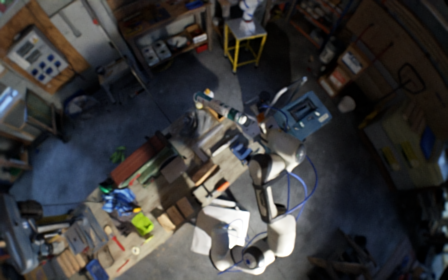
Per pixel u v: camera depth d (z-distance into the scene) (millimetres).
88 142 2096
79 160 2014
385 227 1668
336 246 1658
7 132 1579
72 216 812
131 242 994
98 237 970
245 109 2228
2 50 851
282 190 1907
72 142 2096
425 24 920
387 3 1103
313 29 2650
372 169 1949
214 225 1168
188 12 1690
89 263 897
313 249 1669
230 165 1165
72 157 2025
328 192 1881
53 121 1811
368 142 1978
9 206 434
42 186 1870
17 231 402
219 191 1112
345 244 1655
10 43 888
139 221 1034
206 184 1126
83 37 1499
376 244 1604
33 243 465
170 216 1020
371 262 881
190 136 1223
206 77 2388
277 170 547
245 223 1170
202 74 2405
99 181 1932
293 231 532
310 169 1977
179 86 2345
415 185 1379
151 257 1663
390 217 1707
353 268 1047
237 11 2191
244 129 733
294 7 2413
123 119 2197
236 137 1194
